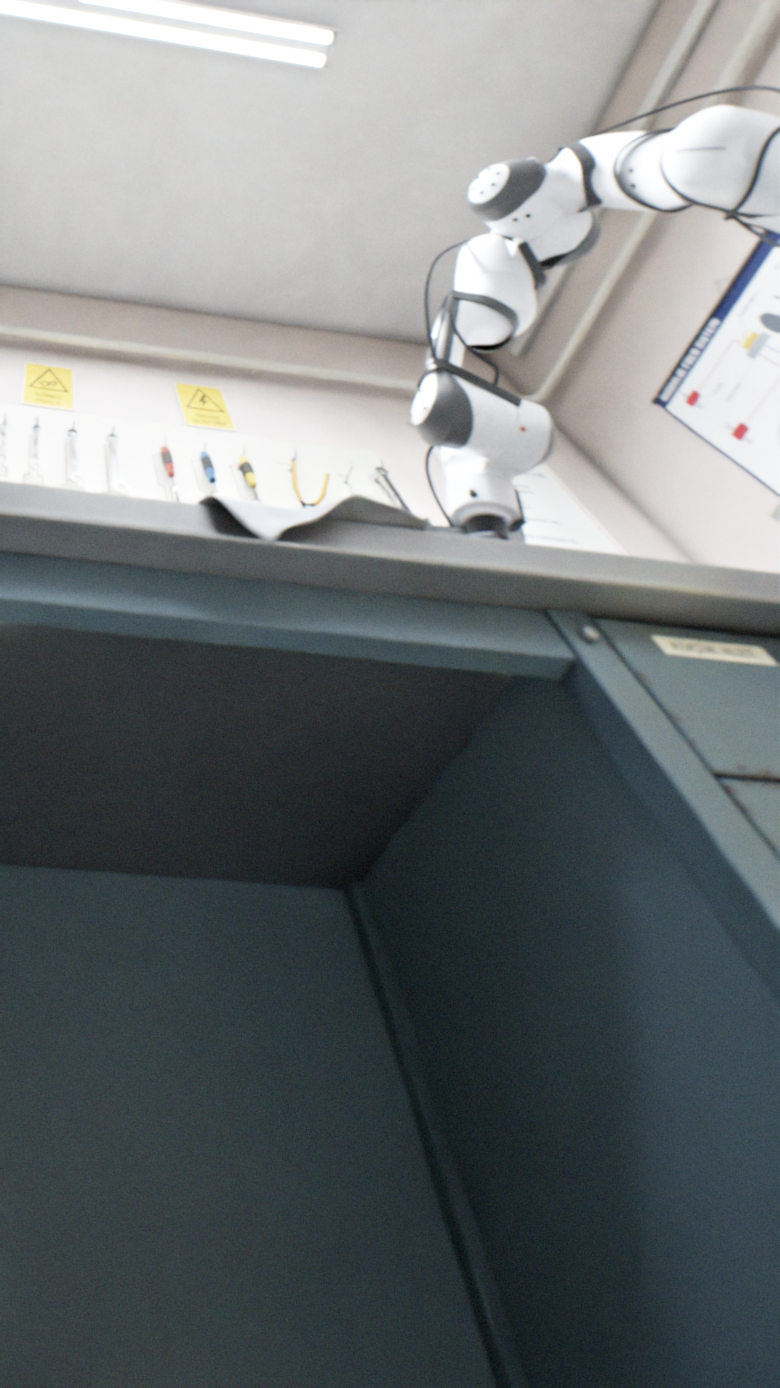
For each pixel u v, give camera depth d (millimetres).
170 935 839
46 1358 578
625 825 573
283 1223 659
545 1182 598
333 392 2252
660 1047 524
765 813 515
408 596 653
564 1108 591
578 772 621
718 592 656
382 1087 751
